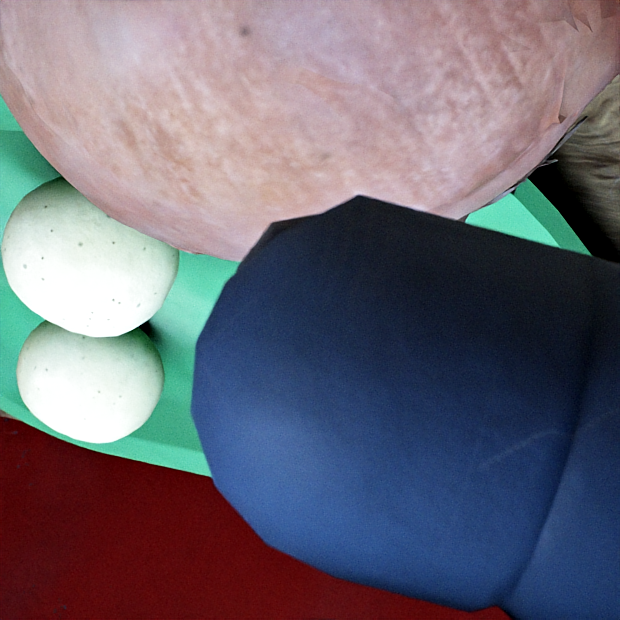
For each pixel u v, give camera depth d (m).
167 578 0.643
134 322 0.375
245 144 0.180
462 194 0.191
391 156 0.181
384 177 0.184
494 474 0.061
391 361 0.061
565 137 0.209
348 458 0.061
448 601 0.066
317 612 0.597
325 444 0.062
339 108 0.176
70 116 0.187
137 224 0.201
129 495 0.677
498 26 0.176
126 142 0.185
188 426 0.484
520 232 0.287
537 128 0.189
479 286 0.063
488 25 0.176
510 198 0.278
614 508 0.061
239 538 0.635
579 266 0.065
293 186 0.183
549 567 0.063
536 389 0.061
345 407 0.061
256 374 0.063
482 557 0.063
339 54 0.173
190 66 0.175
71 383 0.439
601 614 0.064
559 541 0.062
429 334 0.061
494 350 0.061
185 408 0.486
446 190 0.189
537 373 0.061
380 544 0.063
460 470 0.061
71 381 0.439
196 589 0.632
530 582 0.064
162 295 0.375
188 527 0.651
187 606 0.630
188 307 0.435
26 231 0.366
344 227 0.064
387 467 0.061
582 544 0.062
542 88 0.184
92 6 0.178
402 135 0.180
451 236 0.064
